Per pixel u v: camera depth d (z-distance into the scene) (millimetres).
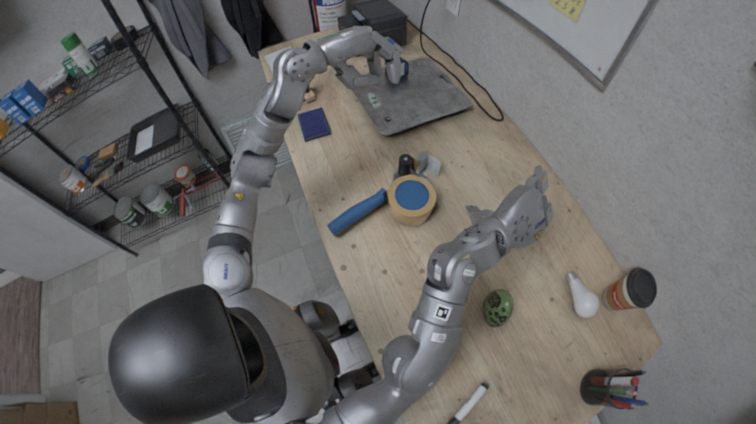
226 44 1163
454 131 800
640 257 533
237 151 434
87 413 1013
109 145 1204
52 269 1339
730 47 230
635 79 416
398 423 1149
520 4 586
